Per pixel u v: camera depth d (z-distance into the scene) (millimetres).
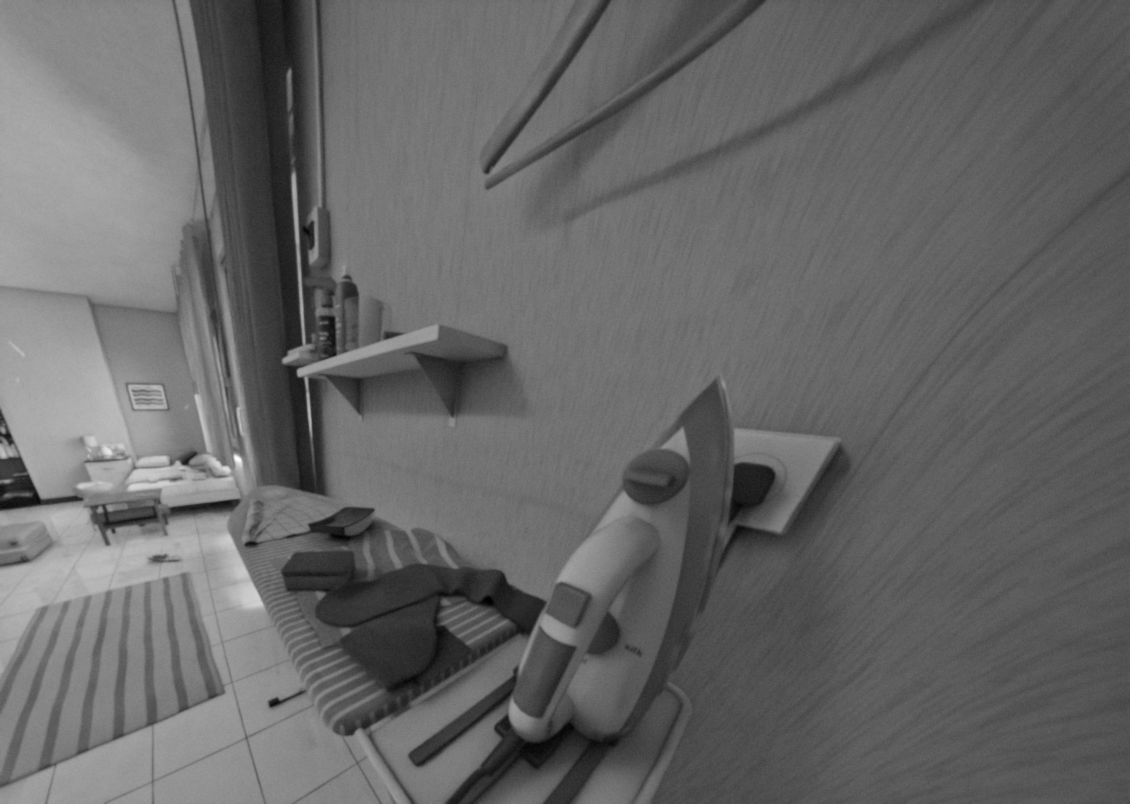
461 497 604
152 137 1189
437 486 655
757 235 222
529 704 178
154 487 2785
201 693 1153
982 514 174
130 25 826
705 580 186
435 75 402
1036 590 168
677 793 388
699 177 238
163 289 2897
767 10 193
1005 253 156
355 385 793
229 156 687
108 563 2115
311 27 591
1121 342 145
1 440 3125
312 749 987
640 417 334
